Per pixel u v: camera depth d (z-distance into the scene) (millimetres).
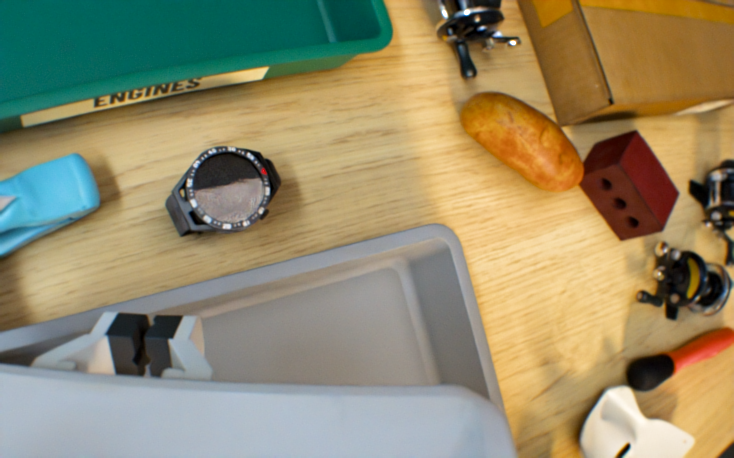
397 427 130
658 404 512
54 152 322
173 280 344
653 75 477
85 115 333
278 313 366
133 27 351
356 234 402
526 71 497
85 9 338
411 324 406
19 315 300
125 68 345
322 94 407
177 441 121
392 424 131
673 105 522
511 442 123
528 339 452
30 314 303
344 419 132
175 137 357
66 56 329
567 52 472
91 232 326
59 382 135
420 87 444
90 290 321
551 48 486
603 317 493
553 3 470
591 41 448
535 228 472
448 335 387
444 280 378
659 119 577
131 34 350
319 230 390
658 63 484
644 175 470
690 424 532
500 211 459
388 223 414
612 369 489
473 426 128
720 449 553
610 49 454
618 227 505
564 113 492
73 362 156
